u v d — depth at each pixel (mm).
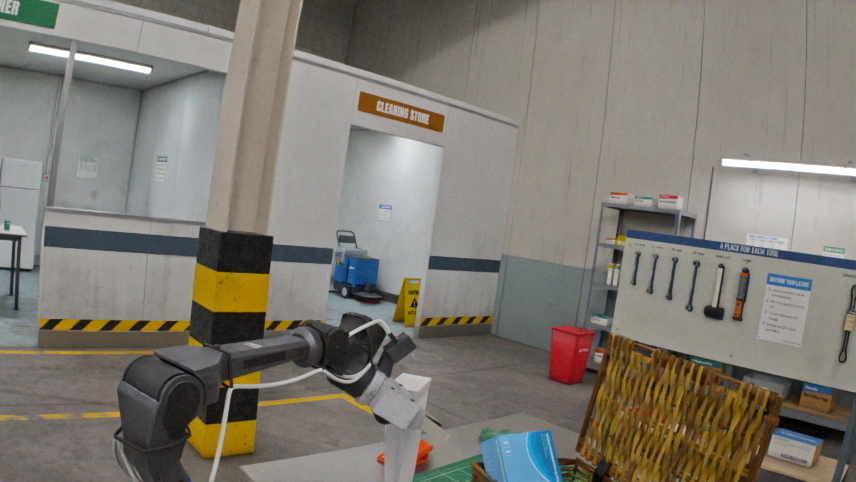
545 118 7298
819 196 4887
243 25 2927
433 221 6773
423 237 8738
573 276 6858
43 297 4038
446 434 897
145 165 7693
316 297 5817
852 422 2648
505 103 7785
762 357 3064
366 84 5903
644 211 6226
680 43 6010
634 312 3695
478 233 7310
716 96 5698
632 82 6434
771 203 5237
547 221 7182
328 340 806
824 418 4154
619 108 6544
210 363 623
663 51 6159
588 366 6094
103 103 7795
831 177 4806
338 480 1109
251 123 3016
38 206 7328
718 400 810
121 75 7066
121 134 8052
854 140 4646
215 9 8763
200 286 2986
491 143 7274
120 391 595
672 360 916
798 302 2939
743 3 5473
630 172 6404
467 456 1324
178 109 6864
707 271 3359
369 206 9721
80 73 7086
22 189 6632
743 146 5471
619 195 6031
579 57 6972
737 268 3223
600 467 1002
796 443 3095
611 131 6607
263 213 3061
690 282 3433
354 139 10165
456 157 6893
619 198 6029
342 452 1250
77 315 4244
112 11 4114
